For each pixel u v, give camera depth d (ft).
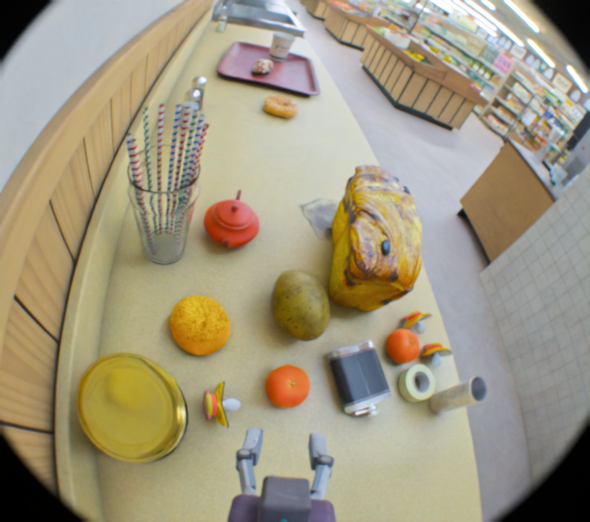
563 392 3.826
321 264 1.589
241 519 0.329
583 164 5.092
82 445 0.633
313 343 1.310
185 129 0.994
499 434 4.272
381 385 1.184
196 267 1.359
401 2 28.221
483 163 12.203
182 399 0.624
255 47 3.379
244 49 3.286
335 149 2.318
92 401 0.532
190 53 2.784
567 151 17.942
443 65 10.112
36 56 0.401
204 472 0.849
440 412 1.210
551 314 4.629
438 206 8.115
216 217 1.377
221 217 1.366
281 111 2.312
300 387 1.053
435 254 6.767
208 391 0.984
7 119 0.381
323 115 2.640
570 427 3.315
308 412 1.112
